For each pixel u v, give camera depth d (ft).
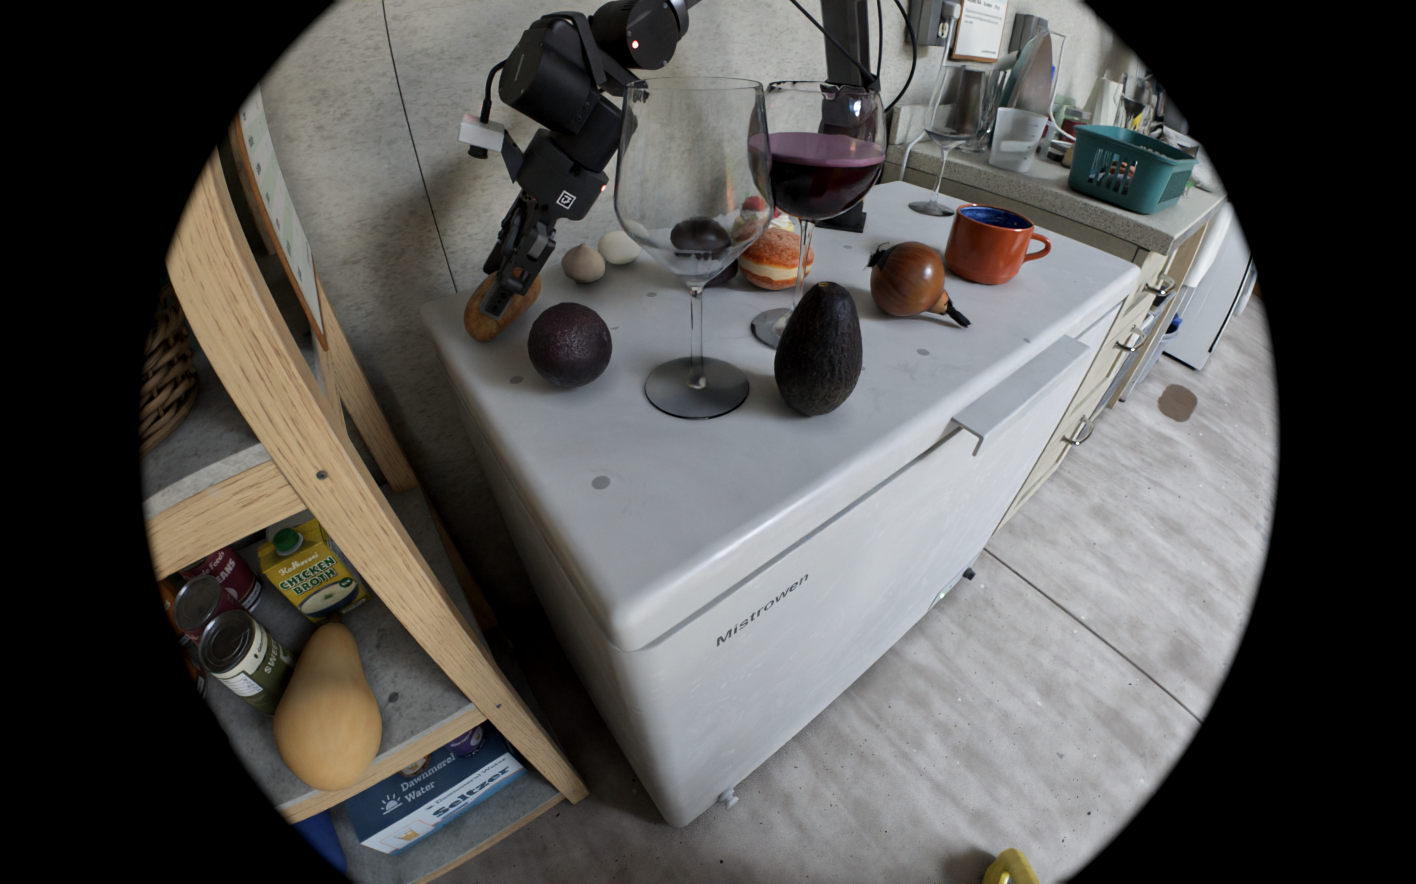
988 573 4.140
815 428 1.305
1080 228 2.615
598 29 1.242
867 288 1.935
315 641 1.588
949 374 1.497
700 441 1.265
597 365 1.342
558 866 2.612
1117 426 5.618
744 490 1.141
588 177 1.357
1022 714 3.246
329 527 0.990
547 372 1.300
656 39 1.248
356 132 1.649
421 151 1.829
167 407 0.872
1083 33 4.254
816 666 2.247
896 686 3.445
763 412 1.354
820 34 2.609
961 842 2.675
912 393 1.423
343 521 1.004
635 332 1.670
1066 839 2.591
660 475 1.175
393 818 2.122
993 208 2.033
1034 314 1.811
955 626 3.783
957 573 3.635
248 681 1.386
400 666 1.732
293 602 1.688
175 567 0.801
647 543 1.030
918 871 2.575
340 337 1.837
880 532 1.663
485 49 1.756
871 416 1.344
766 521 1.084
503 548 3.301
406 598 1.224
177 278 0.599
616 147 1.378
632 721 1.434
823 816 2.837
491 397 1.399
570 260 1.863
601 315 1.757
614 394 1.411
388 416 2.335
